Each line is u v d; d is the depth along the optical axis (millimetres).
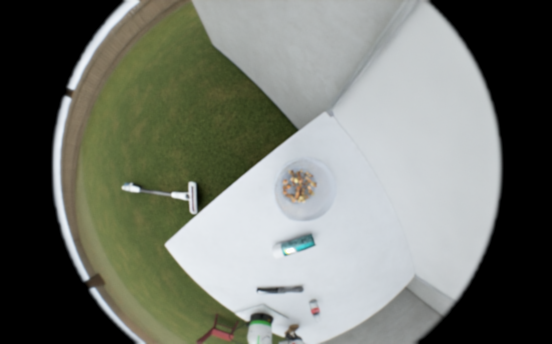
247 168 1398
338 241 586
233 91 1447
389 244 580
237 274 576
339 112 559
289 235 590
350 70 400
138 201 1373
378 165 542
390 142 394
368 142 515
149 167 1401
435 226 290
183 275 1314
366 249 581
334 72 478
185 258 579
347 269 575
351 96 425
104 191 1374
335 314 548
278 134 1416
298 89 837
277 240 588
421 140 256
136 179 1392
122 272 1244
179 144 1415
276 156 609
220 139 1415
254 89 1447
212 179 1392
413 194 393
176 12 1704
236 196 600
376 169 575
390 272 565
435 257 288
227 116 1429
